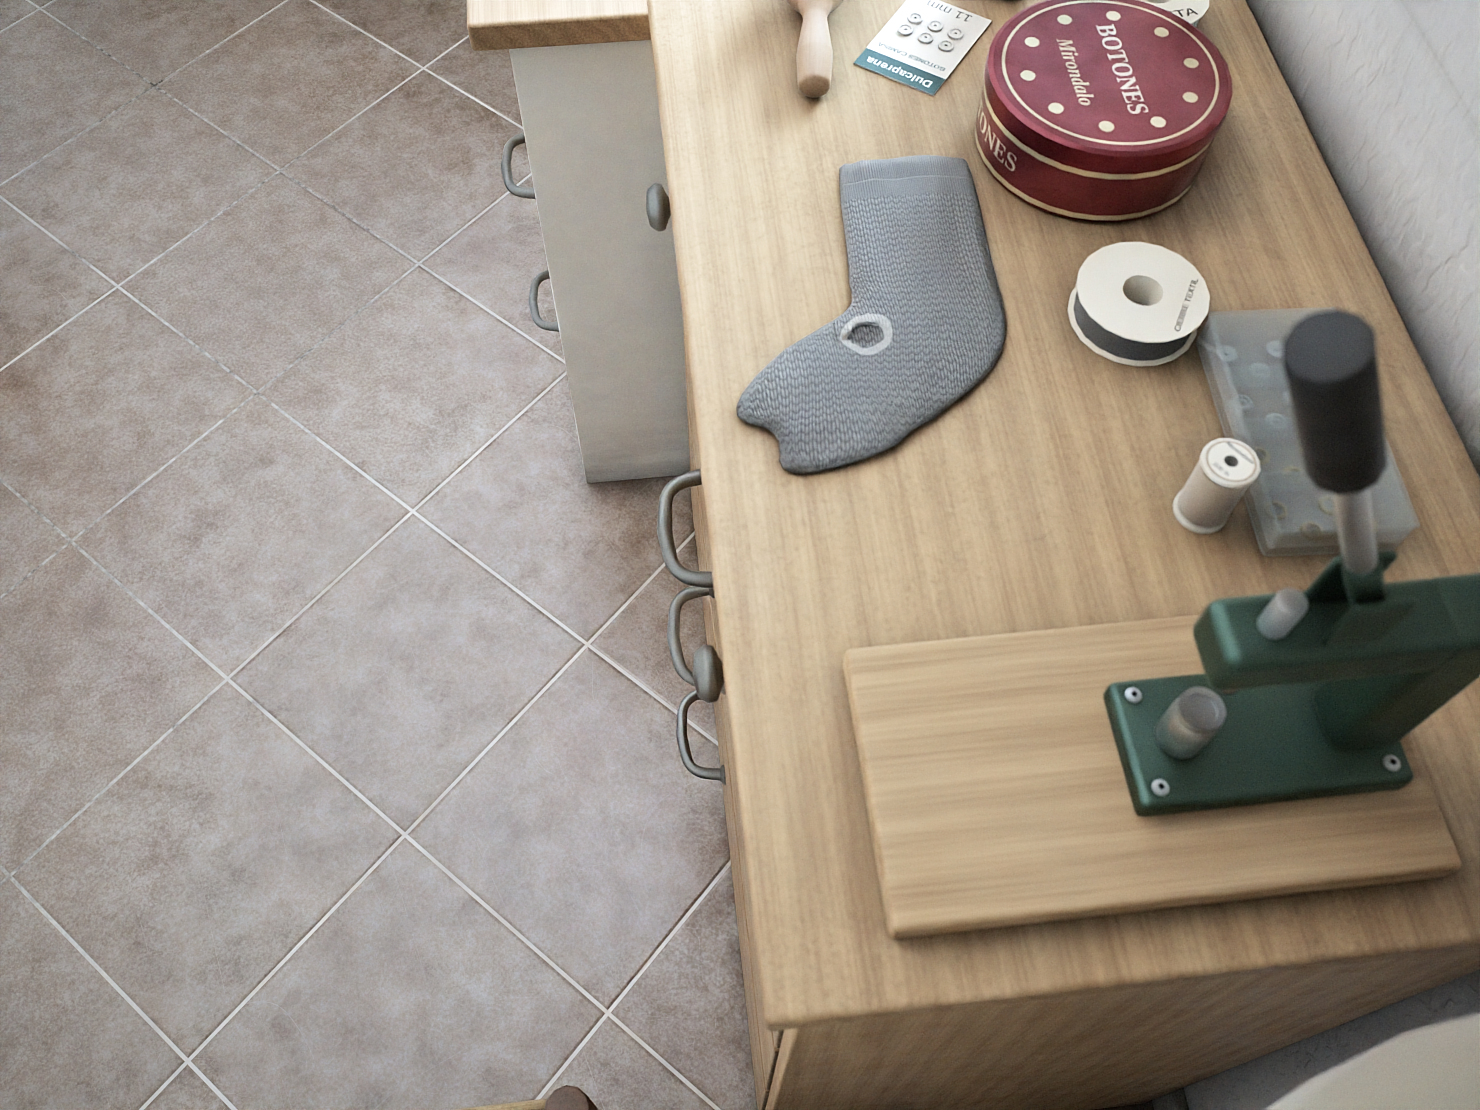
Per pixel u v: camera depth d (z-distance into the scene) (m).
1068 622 0.645
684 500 1.687
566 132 1.180
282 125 2.046
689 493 1.693
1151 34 0.792
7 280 1.872
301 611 1.597
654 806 1.472
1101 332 0.726
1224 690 0.489
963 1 0.897
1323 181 0.809
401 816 1.462
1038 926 0.567
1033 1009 0.669
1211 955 0.562
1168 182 0.768
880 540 0.669
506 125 2.051
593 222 1.283
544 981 1.371
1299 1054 1.003
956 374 0.717
